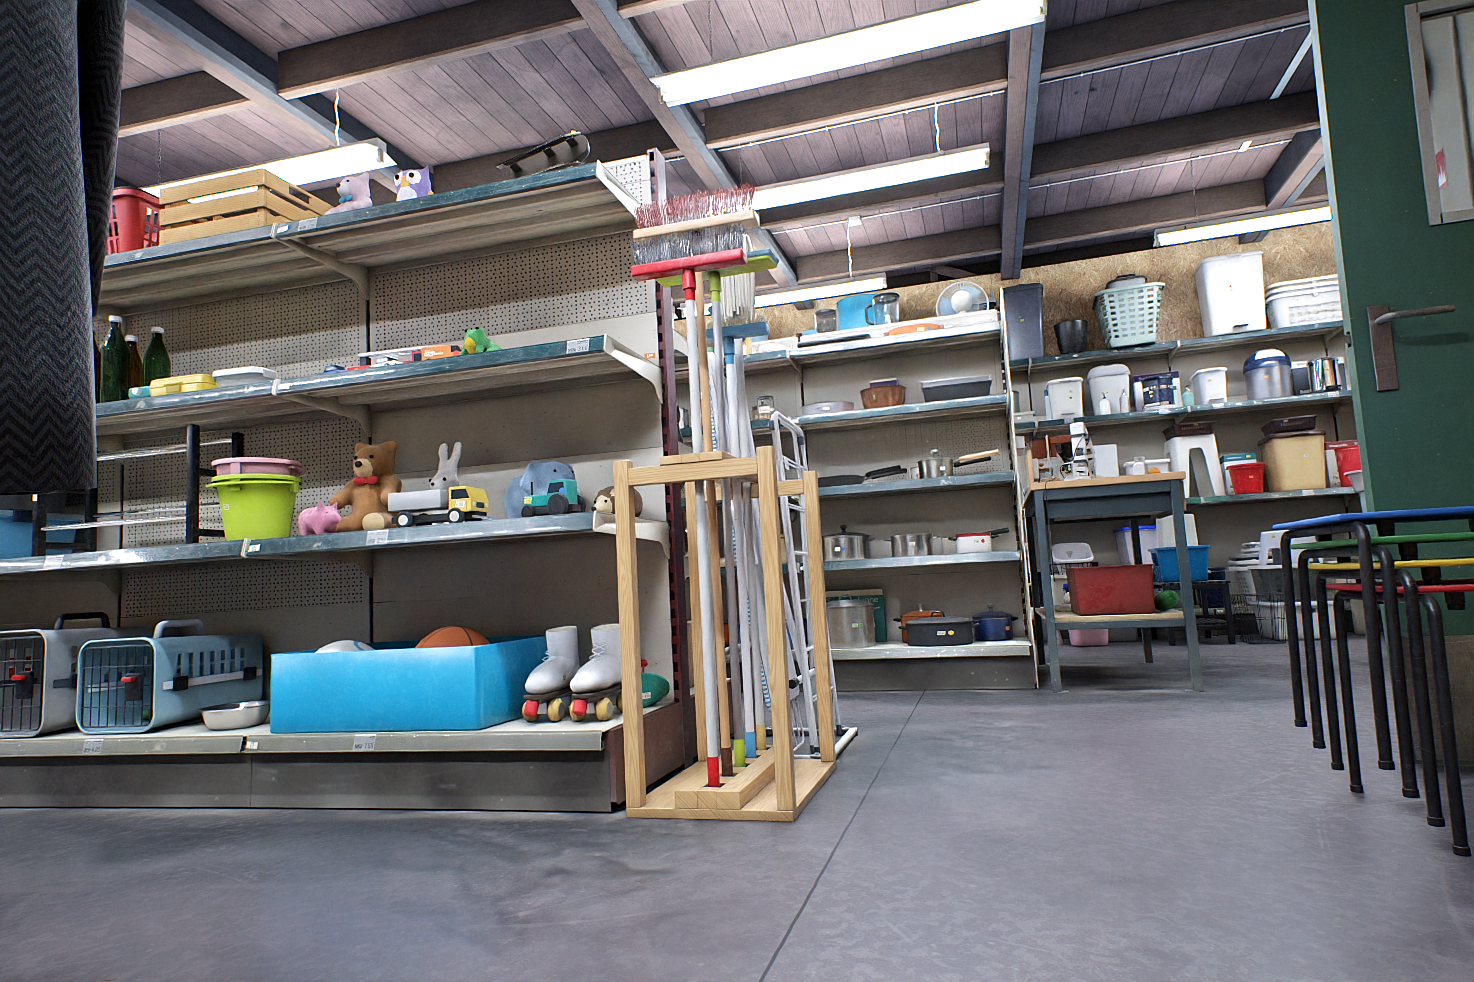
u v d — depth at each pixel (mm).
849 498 4433
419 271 2799
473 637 2415
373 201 5336
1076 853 1551
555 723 2137
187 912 1514
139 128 4350
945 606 4253
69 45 611
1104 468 6303
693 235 2188
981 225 6549
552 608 2565
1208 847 1558
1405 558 1587
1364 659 4252
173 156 5019
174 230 2662
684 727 2435
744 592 2280
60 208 591
